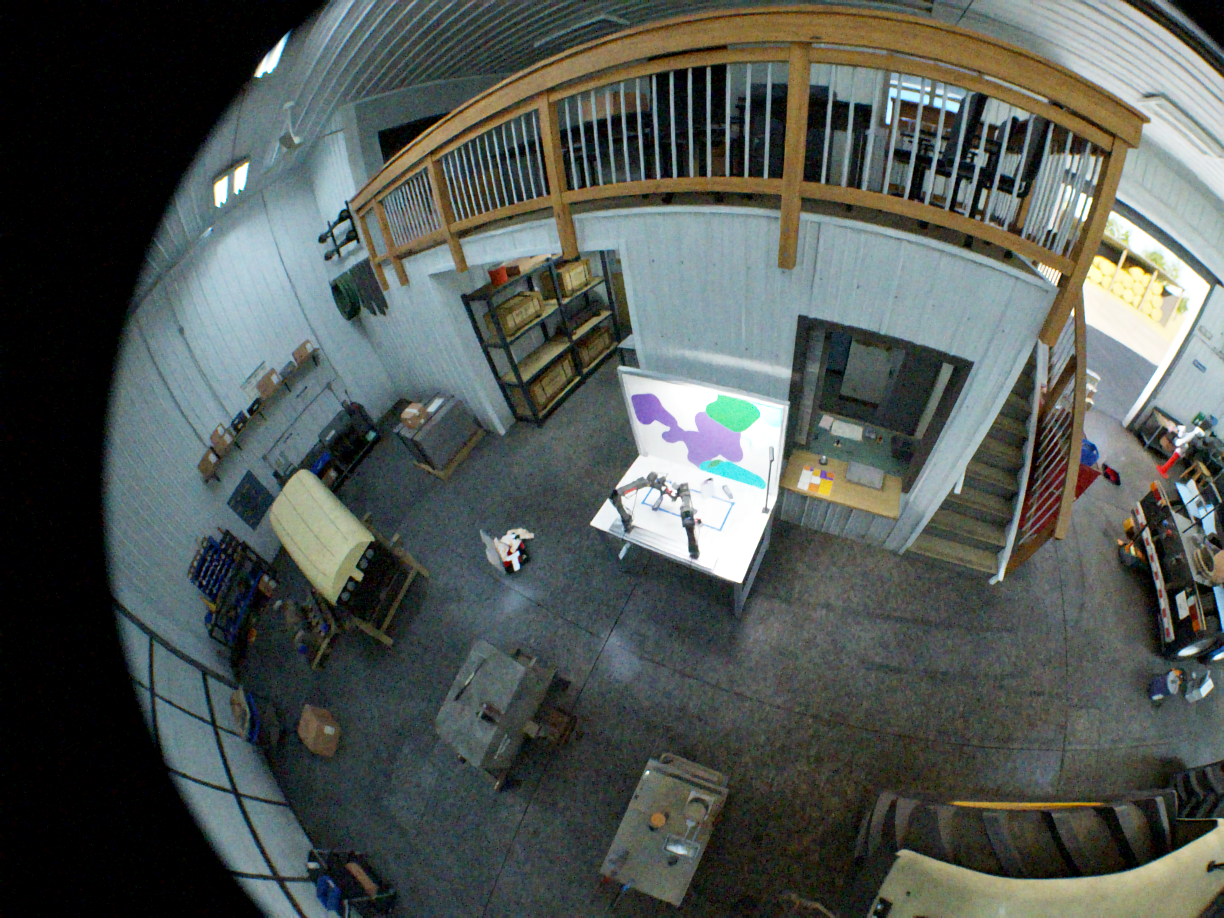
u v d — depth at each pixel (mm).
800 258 1853
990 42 474
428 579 3198
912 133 2806
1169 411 4592
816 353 2487
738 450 2769
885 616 3229
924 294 1753
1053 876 511
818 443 3313
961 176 1860
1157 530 3101
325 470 3658
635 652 2974
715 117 1372
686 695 2760
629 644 3017
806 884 1701
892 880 852
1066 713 2378
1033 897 384
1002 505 3374
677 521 2808
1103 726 2167
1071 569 3453
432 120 2775
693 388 2394
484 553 3490
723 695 2773
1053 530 2578
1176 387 4148
